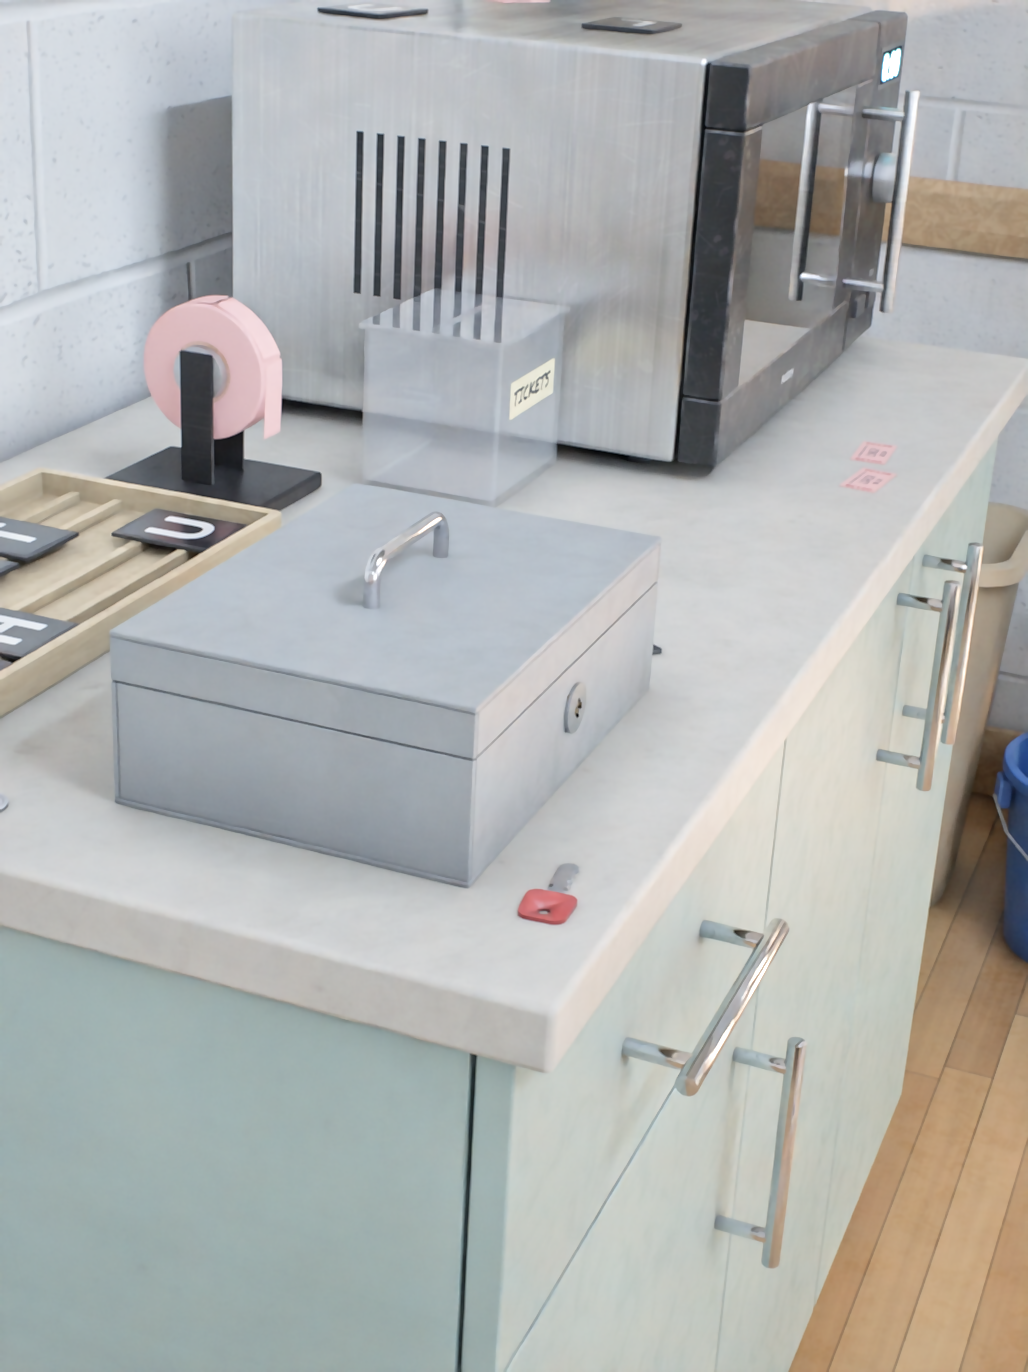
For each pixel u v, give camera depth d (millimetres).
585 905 892
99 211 1515
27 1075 951
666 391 1436
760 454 1529
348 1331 932
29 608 1152
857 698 1440
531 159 1413
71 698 1064
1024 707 3022
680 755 1038
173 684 921
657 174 1384
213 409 1347
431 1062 859
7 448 1464
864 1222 2132
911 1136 2276
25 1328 1014
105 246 1532
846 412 1648
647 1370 1210
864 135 1683
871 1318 1997
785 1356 1729
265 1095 900
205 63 1614
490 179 1430
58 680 1080
